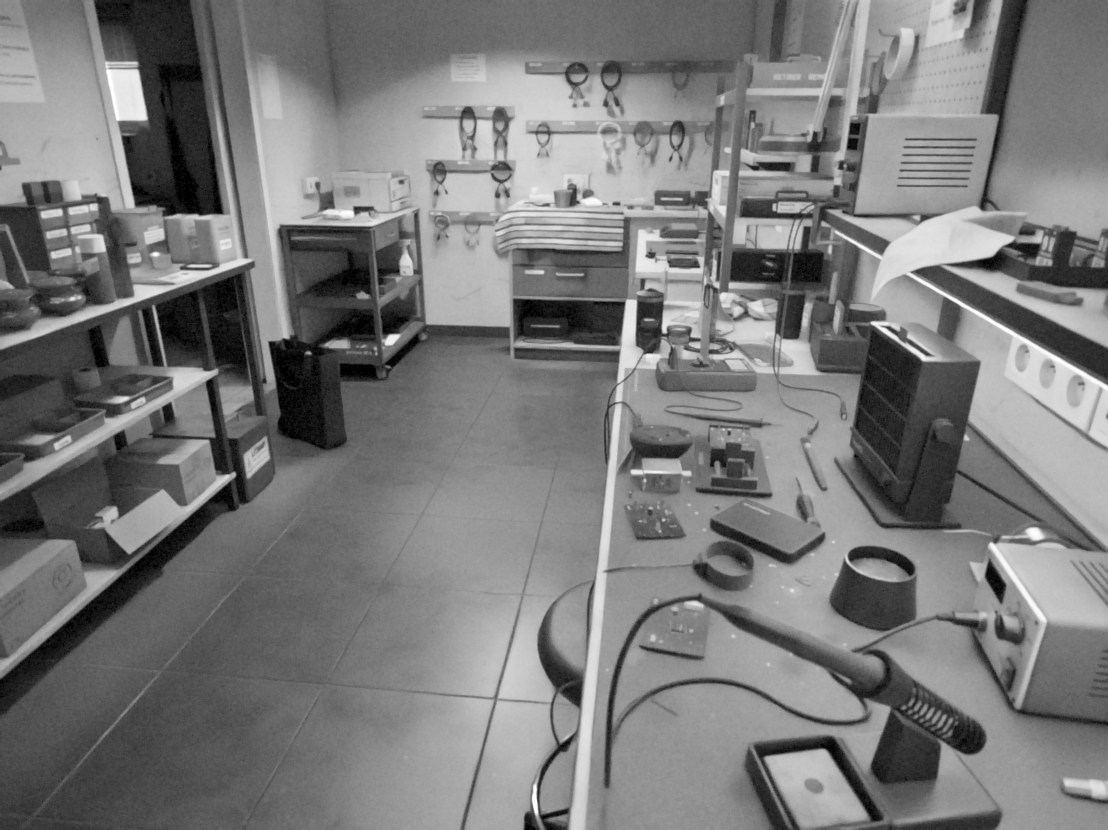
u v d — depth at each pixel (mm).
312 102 4275
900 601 714
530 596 2291
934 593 778
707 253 2593
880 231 1029
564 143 4533
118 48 4585
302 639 2097
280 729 1786
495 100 4487
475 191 4698
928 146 1132
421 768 1680
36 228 2192
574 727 1795
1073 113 1025
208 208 4932
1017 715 618
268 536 2616
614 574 809
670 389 1355
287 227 3896
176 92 4678
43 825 1541
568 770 1676
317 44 4306
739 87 1874
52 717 1820
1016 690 615
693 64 4276
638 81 4361
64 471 2526
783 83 1931
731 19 4191
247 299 2799
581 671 1077
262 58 3695
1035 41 1135
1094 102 978
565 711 1844
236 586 2335
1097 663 584
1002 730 602
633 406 1287
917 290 1569
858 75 1217
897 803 514
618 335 4712
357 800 1600
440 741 1753
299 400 3326
